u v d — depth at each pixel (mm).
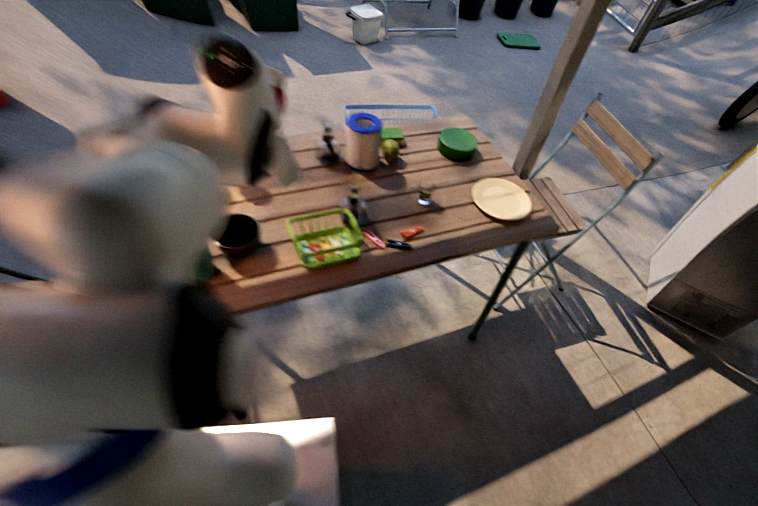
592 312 2109
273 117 616
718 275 1862
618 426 1788
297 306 1841
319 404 1623
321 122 2579
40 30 2485
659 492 1656
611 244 2415
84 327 266
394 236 1157
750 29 4321
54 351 259
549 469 1637
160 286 296
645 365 1988
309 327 1795
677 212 2728
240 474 540
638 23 3980
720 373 2045
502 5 3930
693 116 3520
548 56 3716
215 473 435
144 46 2673
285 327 1776
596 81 3606
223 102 502
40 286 1188
